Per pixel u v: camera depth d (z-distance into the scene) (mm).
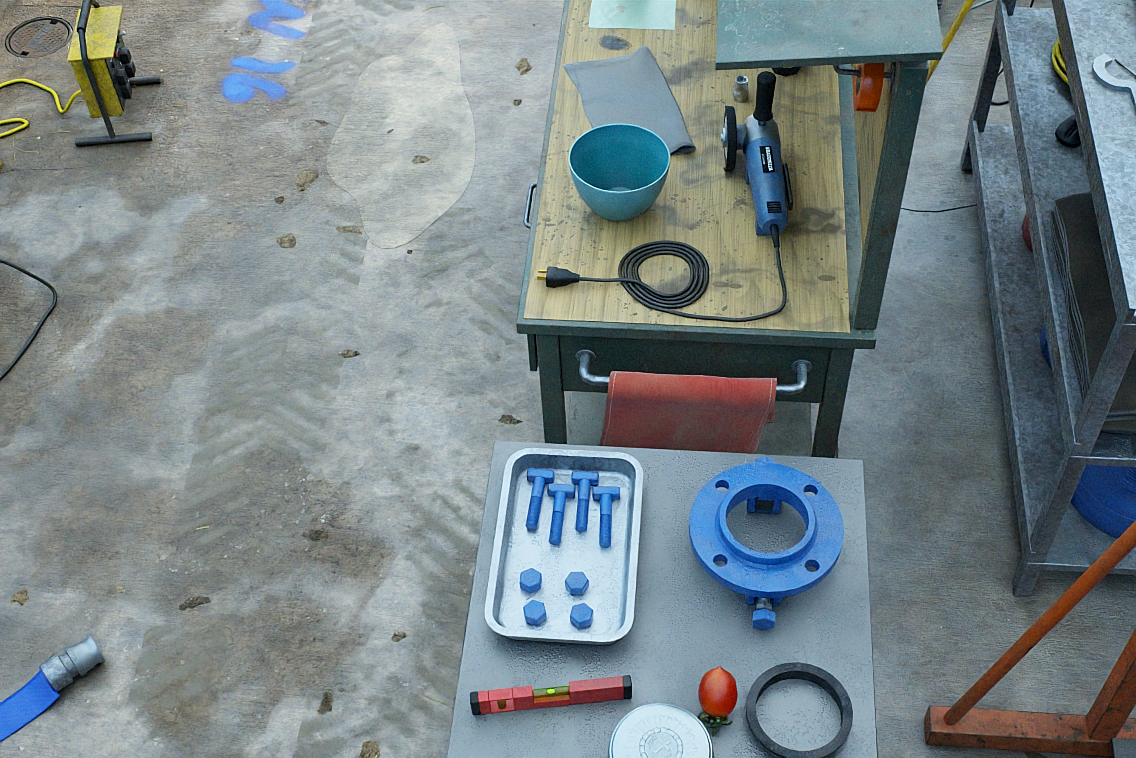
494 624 2079
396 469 3371
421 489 3332
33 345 3662
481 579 2174
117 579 3207
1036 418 3222
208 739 2953
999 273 3506
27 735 2973
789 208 2553
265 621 3125
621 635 2060
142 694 3023
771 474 2198
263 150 4104
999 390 3453
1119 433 2719
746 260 2548
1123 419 2673
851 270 2525
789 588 2070
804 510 2145
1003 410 3414
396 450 3407
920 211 3848
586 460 2270
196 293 3757
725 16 2064
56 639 3115
